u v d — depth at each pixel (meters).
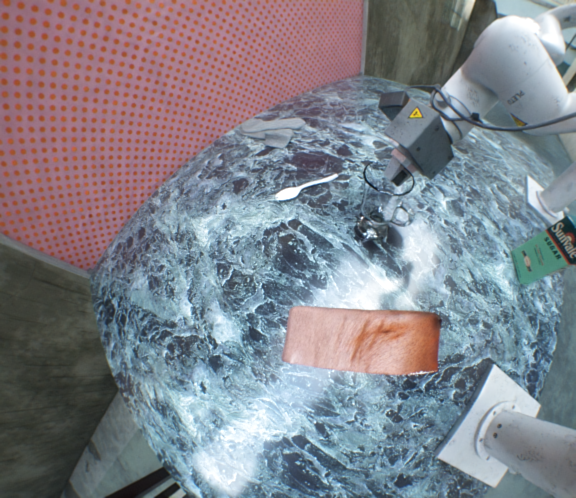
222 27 0.269
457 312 0.291
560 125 0.069
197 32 0.240
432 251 0.340
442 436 0.209
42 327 0.321
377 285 0.325
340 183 0.422
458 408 0.225
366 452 0.217
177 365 0.291
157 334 0.317
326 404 0.257
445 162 0.243
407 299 0.311
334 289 0.329
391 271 0.333
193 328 0.319
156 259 0.391
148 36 0.166
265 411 0.257
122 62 0.170
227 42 0.320
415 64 1.386
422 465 0.192
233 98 0.502
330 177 0.426
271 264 0.356
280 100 0.652
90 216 0.339
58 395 0.403
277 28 0.368
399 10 0.650
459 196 0.390
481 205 0.377
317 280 0.338
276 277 0.346
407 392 0.252
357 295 0.322
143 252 0.406
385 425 0.234
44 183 0.173
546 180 0.416
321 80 0.703
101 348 0.673
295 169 0.454
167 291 0.354
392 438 0.223
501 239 0.337
